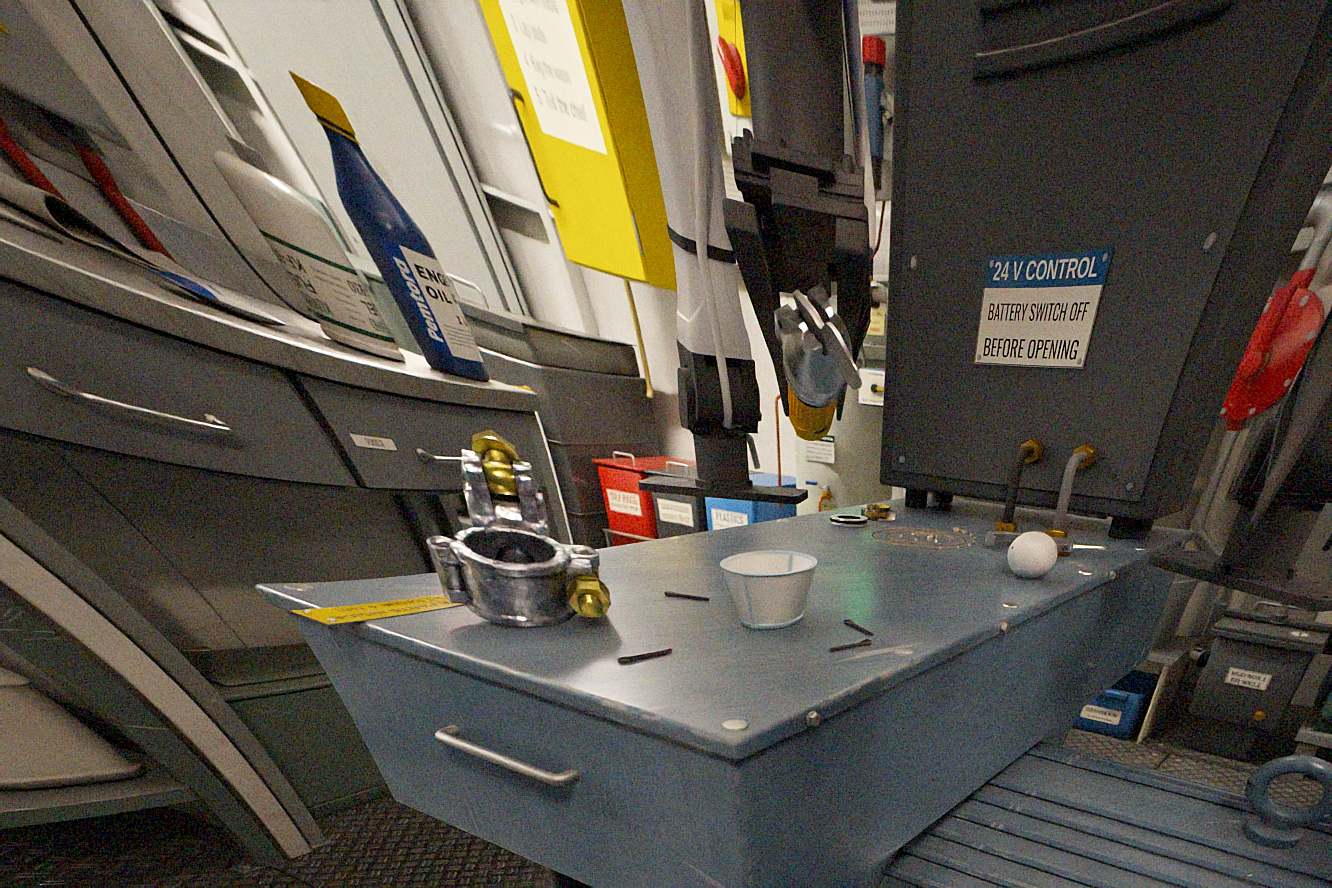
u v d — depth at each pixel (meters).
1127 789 0.748
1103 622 0.799
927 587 0.636
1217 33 0.688
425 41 3.146
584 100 2.574
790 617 0.521
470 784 0.539
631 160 2.619
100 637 1.308
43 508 1.596
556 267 3.242
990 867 0.690
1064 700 0.806
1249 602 2.588
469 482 0.486
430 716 0.510
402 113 3.224
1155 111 0.708
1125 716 2.316
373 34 3.157
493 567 0.453
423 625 0.479
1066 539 0.779
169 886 1.508
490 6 2.624
